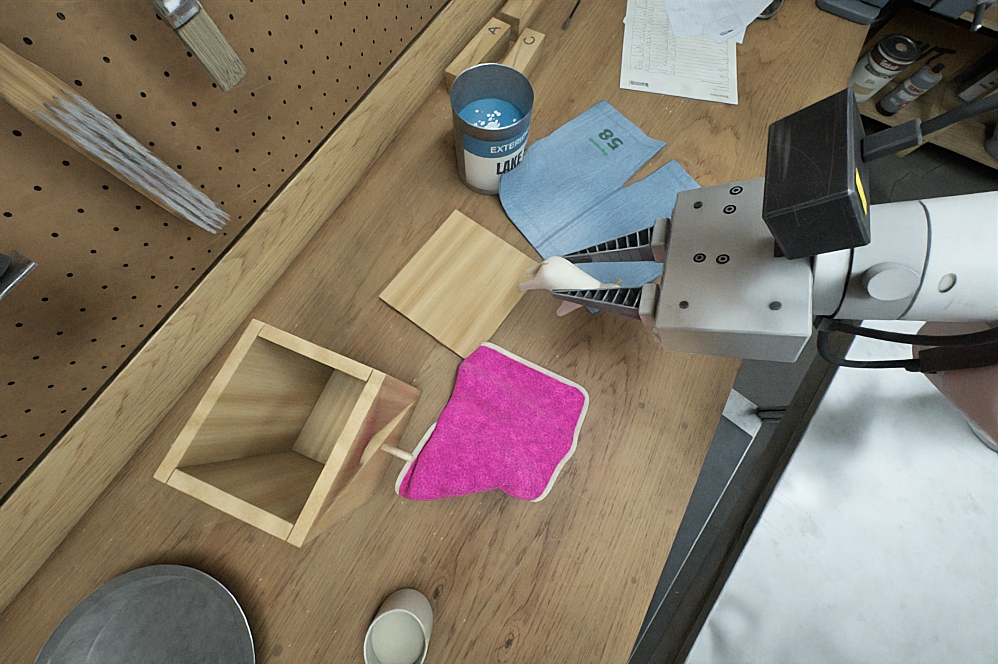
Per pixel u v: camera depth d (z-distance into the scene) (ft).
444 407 1.405
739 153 1.778
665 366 1.466
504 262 1.544
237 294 1.388
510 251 1.559
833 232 0.529
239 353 0.890
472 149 1.420
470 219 1.601
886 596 1.329
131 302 1.037
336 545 1.263
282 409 1.148
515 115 1.502
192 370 1.381
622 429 1.392
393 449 1.115
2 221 0.731
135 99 0.819
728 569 1.366
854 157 0.480
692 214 0.870
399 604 1.114
